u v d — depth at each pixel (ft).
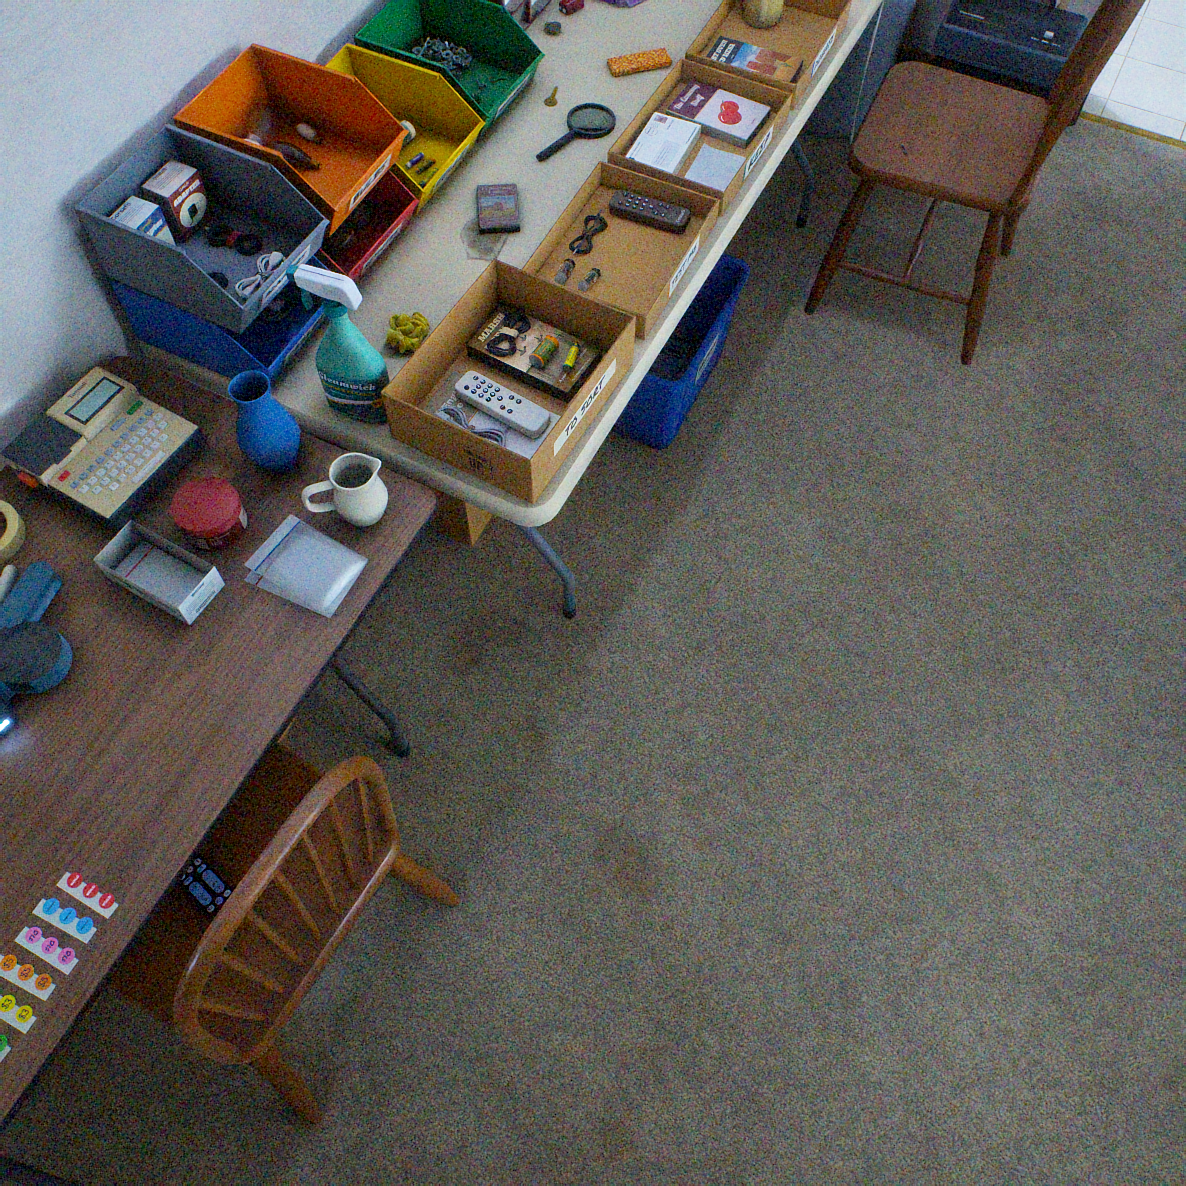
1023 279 9.313
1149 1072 6.184
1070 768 7.094
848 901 6.657
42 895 4.254
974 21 9.069
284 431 5.012
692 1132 6.017
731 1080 6.158
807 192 9.295
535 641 7.551
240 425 4.960
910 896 6.678
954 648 7.531
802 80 6.565
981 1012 6.343
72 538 5.084
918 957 6.499
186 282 5.016
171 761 4.533
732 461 8.336
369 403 5.291
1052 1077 6.171
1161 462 8.349
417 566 7.844
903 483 8.237
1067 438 8.455
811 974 6.443
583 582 7.789
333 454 5.334
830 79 6.947
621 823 6.900
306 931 5.100
